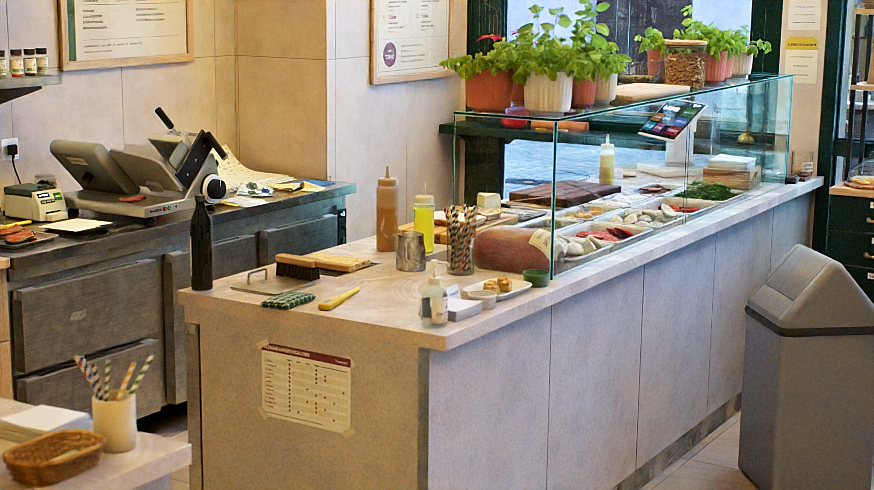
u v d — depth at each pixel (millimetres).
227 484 3899
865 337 4654
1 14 5199
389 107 6598
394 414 3548
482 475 3785
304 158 6273
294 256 4049
